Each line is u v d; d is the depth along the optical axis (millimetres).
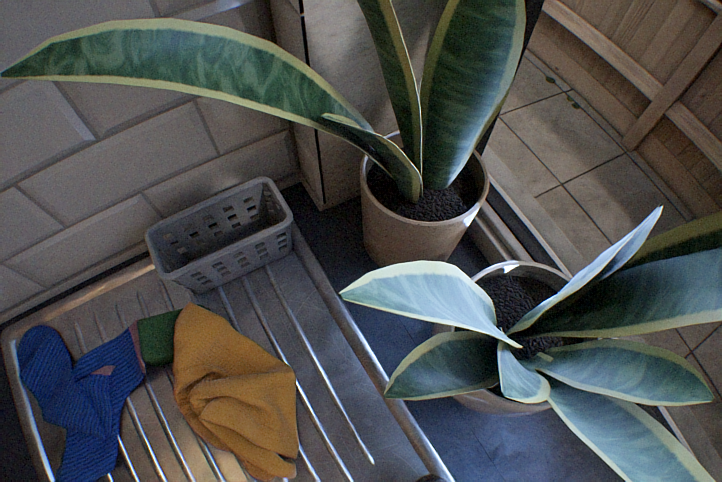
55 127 345
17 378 504
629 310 249
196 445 485
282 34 362
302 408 508
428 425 497
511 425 495
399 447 489
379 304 170
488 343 393
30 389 497
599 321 278
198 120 442
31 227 431
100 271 573
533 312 330
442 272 247
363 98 442
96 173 423
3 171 348
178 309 524
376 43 274
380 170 475
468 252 594
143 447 481
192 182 522
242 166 546
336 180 566
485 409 397
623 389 266
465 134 362
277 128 515
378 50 283
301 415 504
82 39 201
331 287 567
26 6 238
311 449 487
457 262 587
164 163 467
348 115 354
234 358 524
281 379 493
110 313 554
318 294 570
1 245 424
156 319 514
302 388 518
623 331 230
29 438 469
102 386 490
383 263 557
